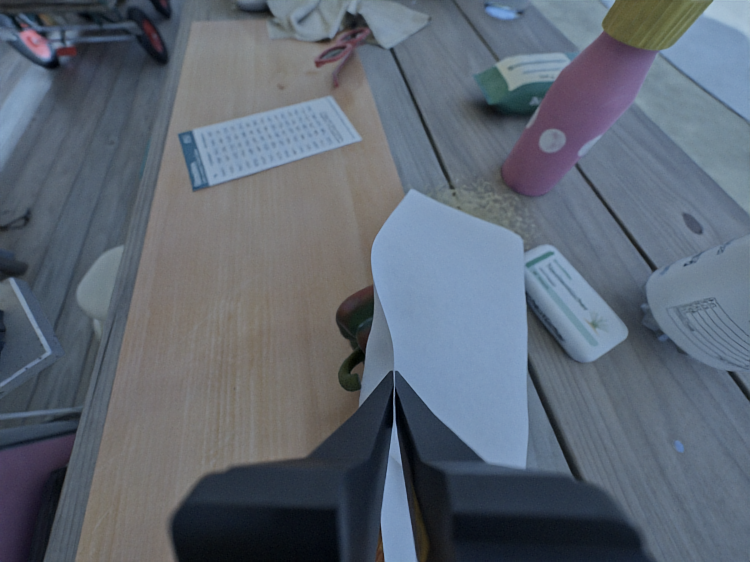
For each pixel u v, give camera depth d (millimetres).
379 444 73
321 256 238
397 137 320
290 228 250
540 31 467
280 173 281
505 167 288
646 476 177
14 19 1279
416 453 64
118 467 164
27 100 1426
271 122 316
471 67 401
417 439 67
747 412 199
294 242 244
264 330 206
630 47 169
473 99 364
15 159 1236
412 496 70
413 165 300
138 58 1657
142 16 1457
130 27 1397
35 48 1466
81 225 1094
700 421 194
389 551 128
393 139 318
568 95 200
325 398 187
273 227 250
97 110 1419
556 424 192
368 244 247
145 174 274
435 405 138
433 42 430
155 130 305
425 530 56
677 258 260
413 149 312
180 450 169
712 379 209
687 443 187
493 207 278
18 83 1493
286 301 218
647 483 176
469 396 143
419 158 306
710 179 314
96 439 172
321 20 433
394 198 273
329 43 408
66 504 157
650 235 271
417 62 400
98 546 148
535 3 2351
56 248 1041
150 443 170
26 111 1387
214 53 379
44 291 961
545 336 218
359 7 421
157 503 157
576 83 194
